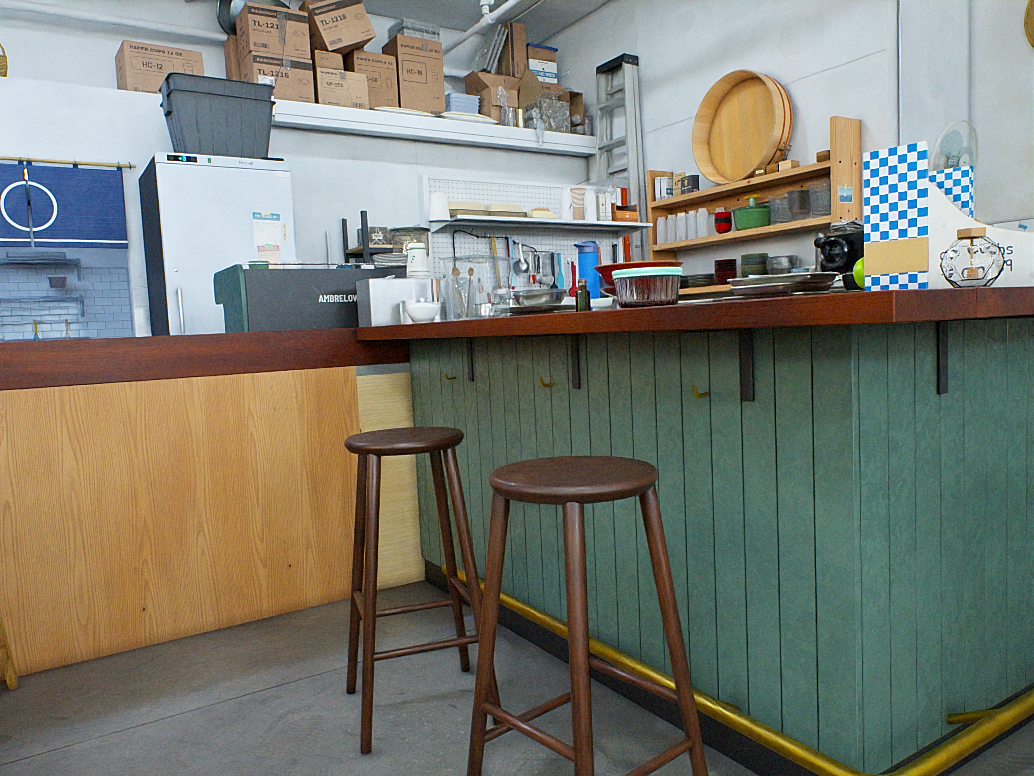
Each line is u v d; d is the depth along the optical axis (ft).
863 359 4.795
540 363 7.642
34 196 14.255
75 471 8.236
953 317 4.005
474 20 20.728
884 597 5.024
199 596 8.967
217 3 16.873
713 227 17.616
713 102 16.943
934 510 5.305
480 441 8.813
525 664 7.745
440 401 9.597
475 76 19.435
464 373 9.003
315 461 9.645
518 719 4.631
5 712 7.243
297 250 17.061
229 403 9.059
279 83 16.289
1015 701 5.179
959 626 5.547
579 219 14.046
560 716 6.682
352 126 17.000
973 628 5.655
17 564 7.988
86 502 8.304
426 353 9.822
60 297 23.205
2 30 15.803
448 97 19.396
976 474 5.588
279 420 9.383
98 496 8.363
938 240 5.105
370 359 9.987
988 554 5.729
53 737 6.734
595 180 20.205
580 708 4.194
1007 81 14.752
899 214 4.158
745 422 5.494
